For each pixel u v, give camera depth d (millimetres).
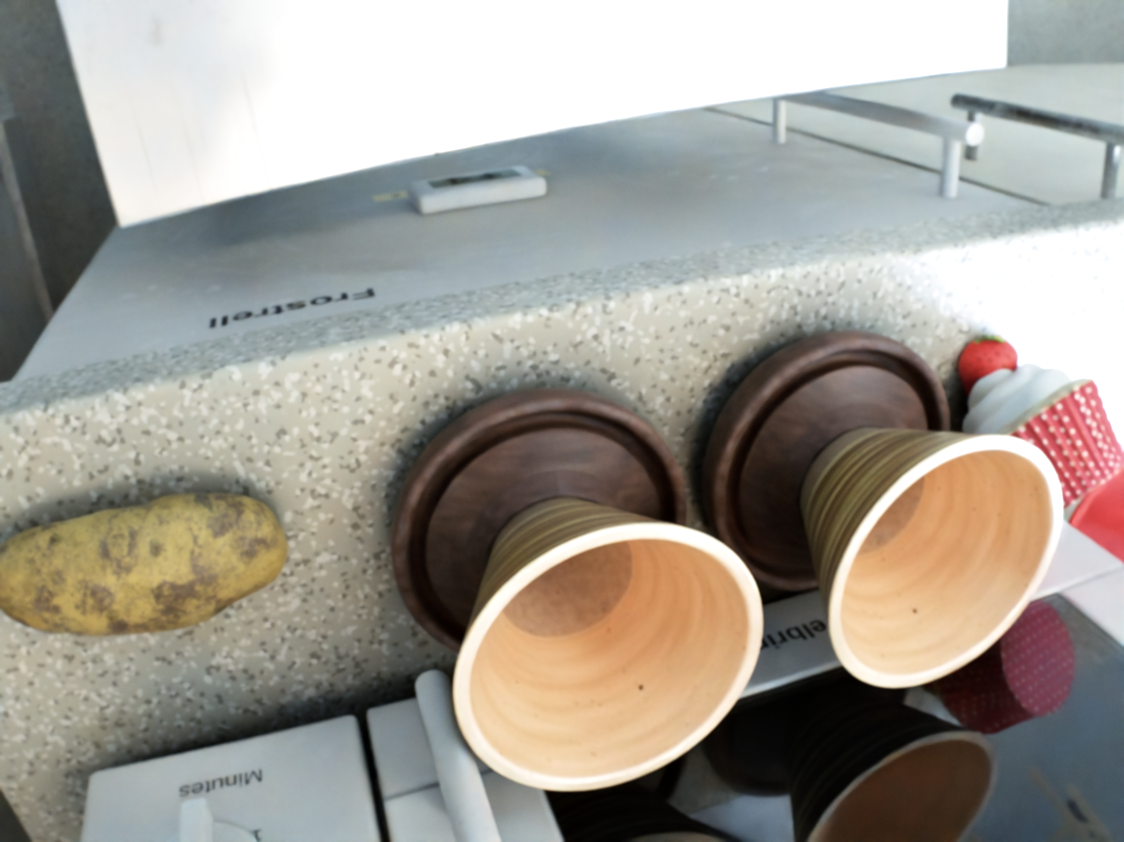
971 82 1015
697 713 292
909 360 343
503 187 544
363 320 321
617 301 324
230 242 527
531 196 553
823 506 308
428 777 316
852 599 327
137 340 384
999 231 368
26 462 284
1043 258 373
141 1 346
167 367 299
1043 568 310
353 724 343
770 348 351
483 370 320
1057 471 342
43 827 348
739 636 282
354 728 341
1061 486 341
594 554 331
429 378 315
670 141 700
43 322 992
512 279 409
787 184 542
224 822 275
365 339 305
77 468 291
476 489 309
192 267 485
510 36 399
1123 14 1349
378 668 362
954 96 604
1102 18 1341
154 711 340
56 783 340
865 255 348
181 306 422
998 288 372
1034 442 343
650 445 325
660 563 301
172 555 281
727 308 338
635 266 351
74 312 434
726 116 802
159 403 290
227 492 311
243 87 374
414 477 305
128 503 301
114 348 378
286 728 361
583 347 328
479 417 302
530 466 310
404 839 292
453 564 318
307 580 335
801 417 336
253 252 499
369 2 375
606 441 318
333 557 334
